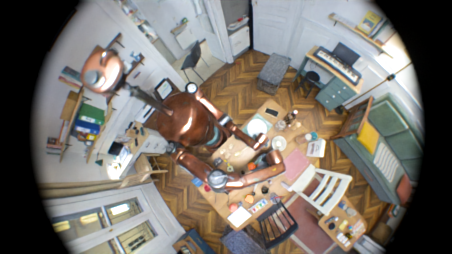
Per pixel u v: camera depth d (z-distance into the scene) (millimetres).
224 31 1487
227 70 2209
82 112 679
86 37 415
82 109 692
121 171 1361
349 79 897
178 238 1388
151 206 1514
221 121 815
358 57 736
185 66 1883
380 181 764
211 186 423
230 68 2206
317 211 1108
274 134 983
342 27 675
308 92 1540
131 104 1331
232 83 2094
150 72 1238
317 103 1618
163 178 1958
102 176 1105
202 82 2280
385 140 802
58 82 402
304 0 732
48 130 458
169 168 1976
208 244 1461
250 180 453
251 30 1741
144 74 1191
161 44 2130
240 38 1715
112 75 207
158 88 1450
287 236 632
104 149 1339
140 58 885
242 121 1863
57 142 552
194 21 2110
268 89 1751
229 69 2205
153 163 2097
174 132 600
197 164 521
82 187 711
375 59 582
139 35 793
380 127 804
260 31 1662
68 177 631
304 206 1304
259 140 663
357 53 744
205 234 1524
